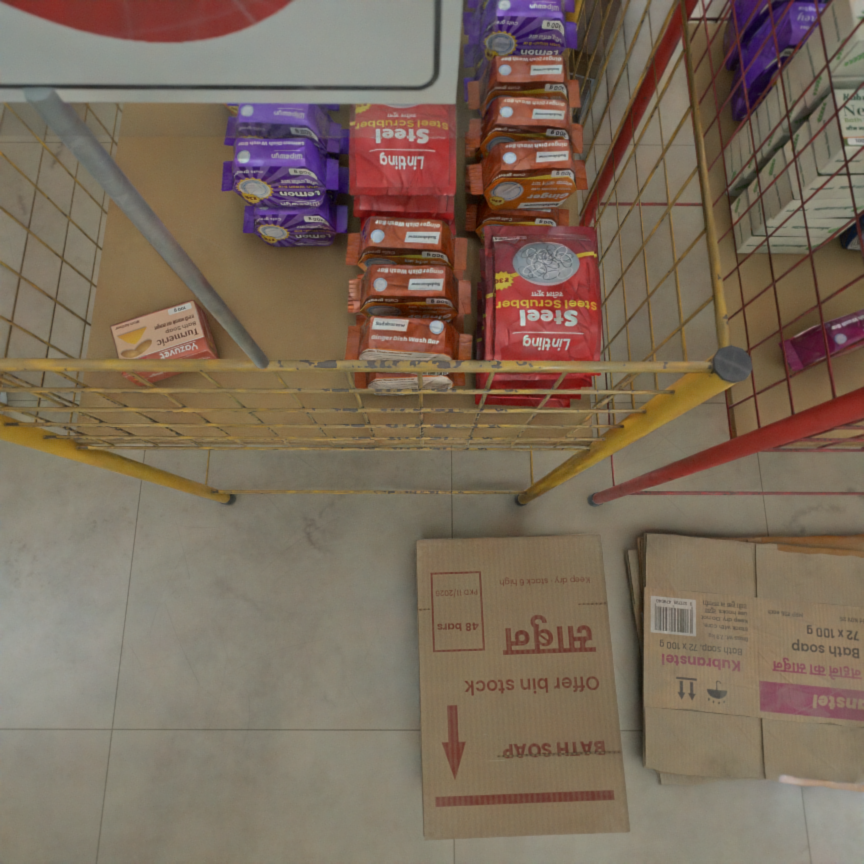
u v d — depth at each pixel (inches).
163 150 26.34
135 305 24.58
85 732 38.73
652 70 30.79
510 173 20.18
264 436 21.15
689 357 44.97
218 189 25.88
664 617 39.33
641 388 44.38
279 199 21.76
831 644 38.95
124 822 37.50
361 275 23.42
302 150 19.99
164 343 22.78
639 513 42.18
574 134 21.74
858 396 15.92
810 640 39.00
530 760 30.83
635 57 51.47
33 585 40.90
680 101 50.41
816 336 21.81
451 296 19.20
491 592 32.79
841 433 23.37
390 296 18.95
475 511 42.18
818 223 22.95
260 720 38.92
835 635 39.08
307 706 39.13
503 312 18.58
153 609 40.55
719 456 23.55
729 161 25.71
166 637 40.12
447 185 20.75
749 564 40.16
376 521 42.00
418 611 32.57
